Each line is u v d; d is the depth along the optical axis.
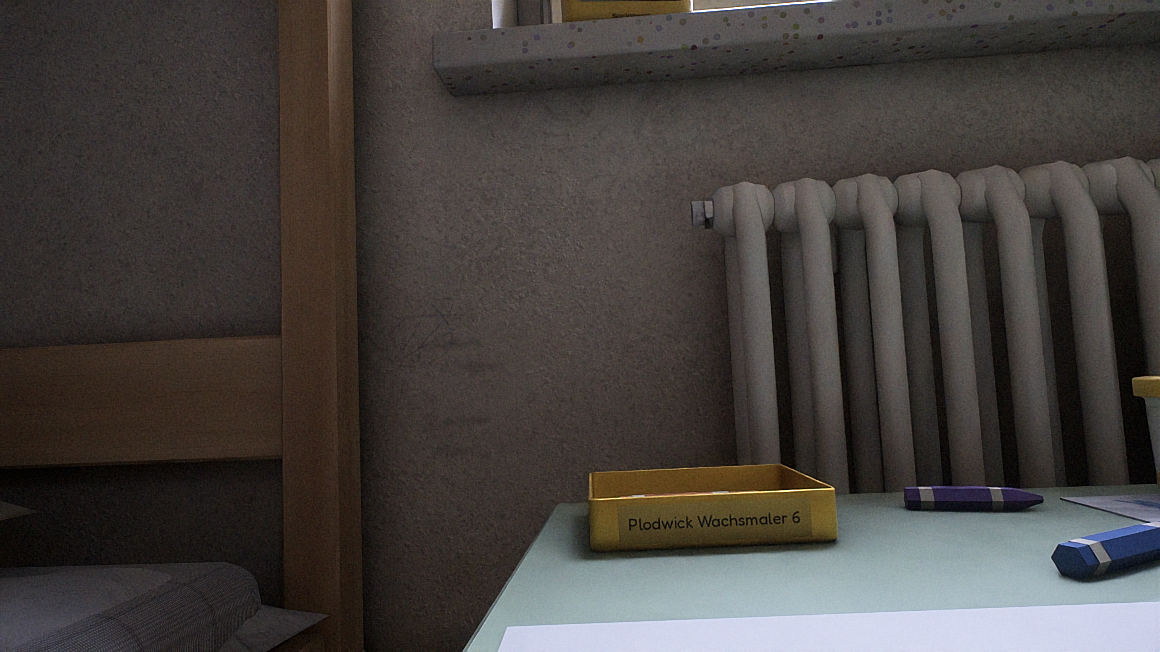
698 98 0.580
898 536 0.280
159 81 0.620
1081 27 0.521
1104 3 0.501
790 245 0.526
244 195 0.605
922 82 0.567
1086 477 0.534
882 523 0.304
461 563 0.566
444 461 0.574
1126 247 0.544
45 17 0.634
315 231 0.528
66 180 0.620
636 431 0.563
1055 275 0.547
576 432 0.567
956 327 0.452
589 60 0.538
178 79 0.619
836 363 0.457
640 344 0.568
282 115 0.538
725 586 0.224
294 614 0.487
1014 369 0.453
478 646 0.183
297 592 0.508
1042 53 0.561
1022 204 0.459
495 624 0.199
